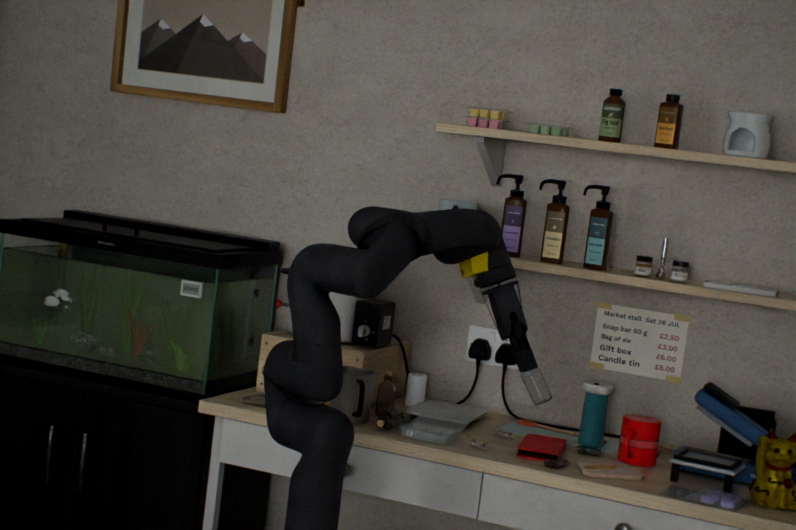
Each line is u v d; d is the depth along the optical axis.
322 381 2.536
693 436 3.266
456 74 3.442
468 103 3.433
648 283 3.102
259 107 3.612
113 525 3.408
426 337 3.502
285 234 3.636
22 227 3.510
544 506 2.875
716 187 3.220
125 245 3.402
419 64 3.476
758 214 3.189
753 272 3.198
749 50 3.180
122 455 3.390
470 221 2.720
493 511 2.917
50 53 3.877
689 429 3.268
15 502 3.511
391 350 3.361
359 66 3.537
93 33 3.823
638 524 2.804
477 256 2.836
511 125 3.395
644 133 3.276
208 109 3.703
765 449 2.789
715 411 2.989
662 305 3.278
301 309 2.513
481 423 3.268
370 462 3.016
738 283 3.212
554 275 3.372
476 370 3.434
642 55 3.270
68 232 3.461
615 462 2.985
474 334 3.445
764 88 3.172
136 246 3.390
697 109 3.229
